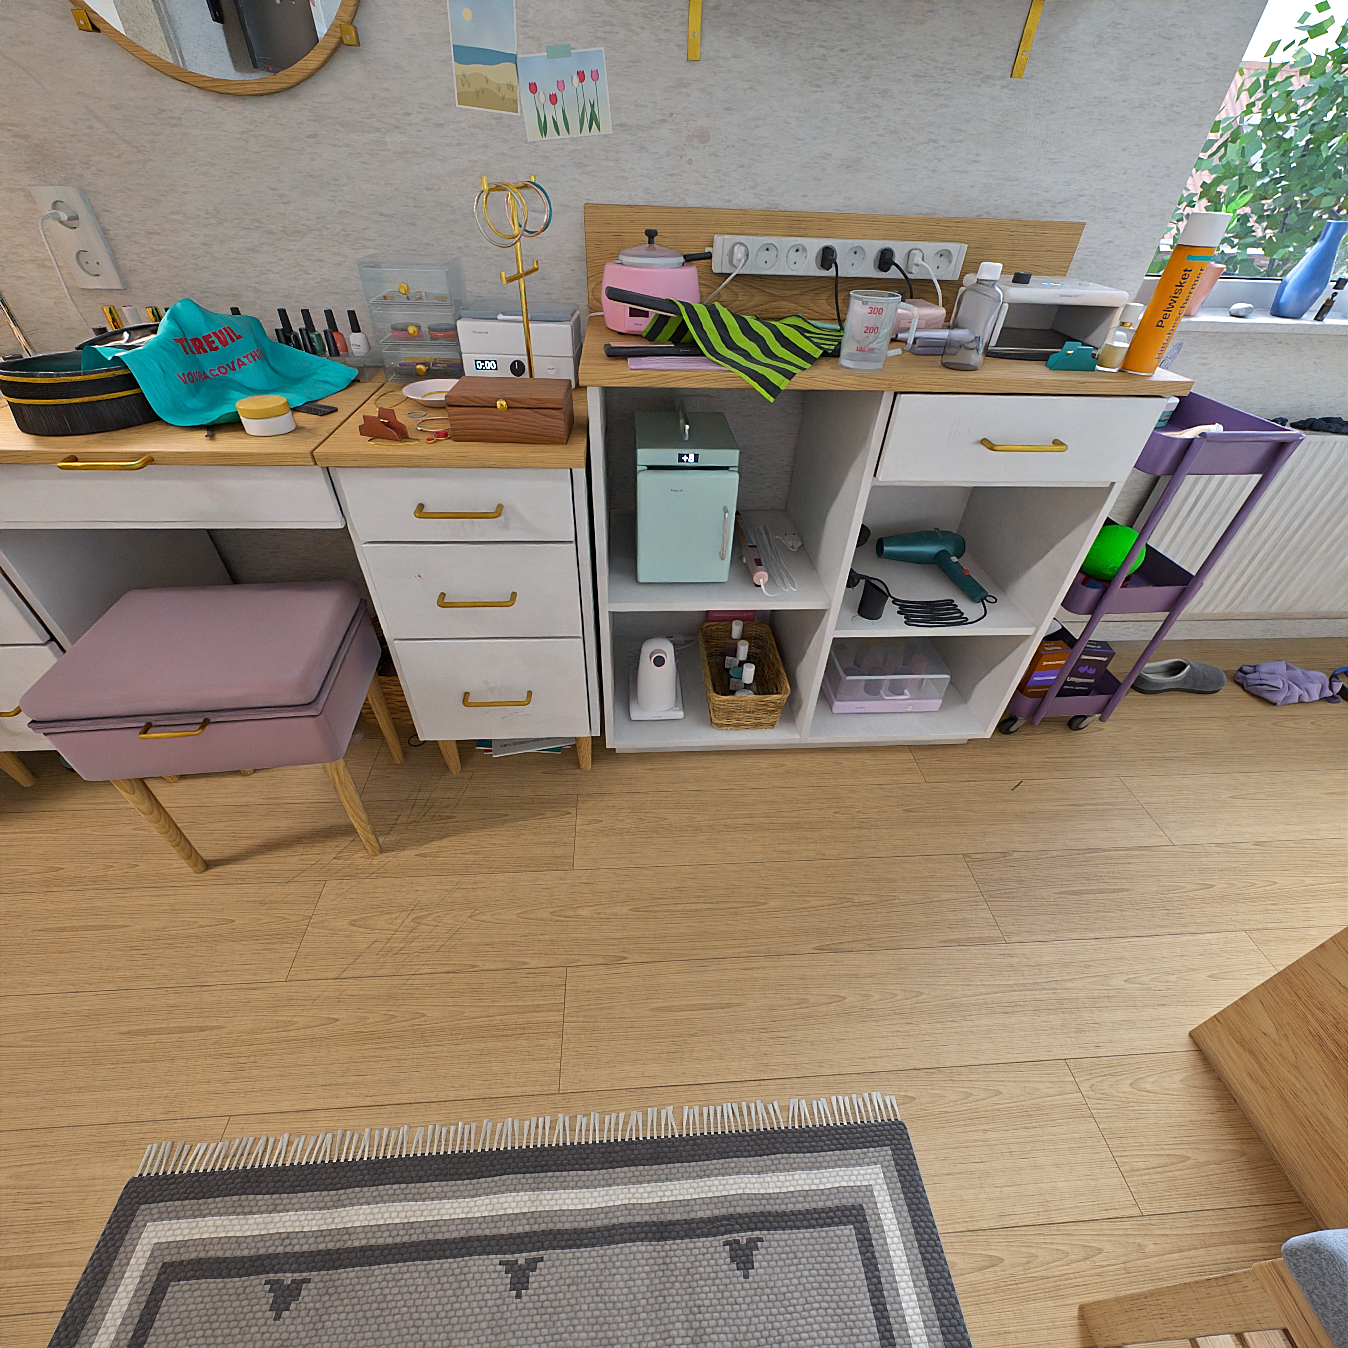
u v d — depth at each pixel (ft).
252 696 2.982
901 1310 2.482
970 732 4.747
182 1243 2.565
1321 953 2.697
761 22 3.227
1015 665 4.367
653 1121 2.953
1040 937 3.746
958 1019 3.365
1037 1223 2.717
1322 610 5.739
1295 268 4.310
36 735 3.861
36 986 3.343
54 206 3.495
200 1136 2.859
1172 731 5.204
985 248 3.790
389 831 4.182
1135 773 4.818
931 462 3.228
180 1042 3.156
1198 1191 2.822
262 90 3.224
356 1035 3.208
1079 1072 3.184
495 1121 2.941
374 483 2.970
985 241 3.766
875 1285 2.536
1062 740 5.077
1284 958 3.694
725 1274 2.546
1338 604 5.681
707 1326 2.430
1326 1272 1.576
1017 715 4.878
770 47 3.290
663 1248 2.601
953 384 2.978
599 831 4.237
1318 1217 2.729
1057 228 3.748
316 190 3.544
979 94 3.468
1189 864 4.186
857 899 3.903
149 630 3.271
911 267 3.682
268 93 3.241
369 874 3.927
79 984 3.358
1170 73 3.465
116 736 3.023
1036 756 4.926
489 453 2.880
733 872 4.024
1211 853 4.261
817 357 3.022
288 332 3.688
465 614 3.492
